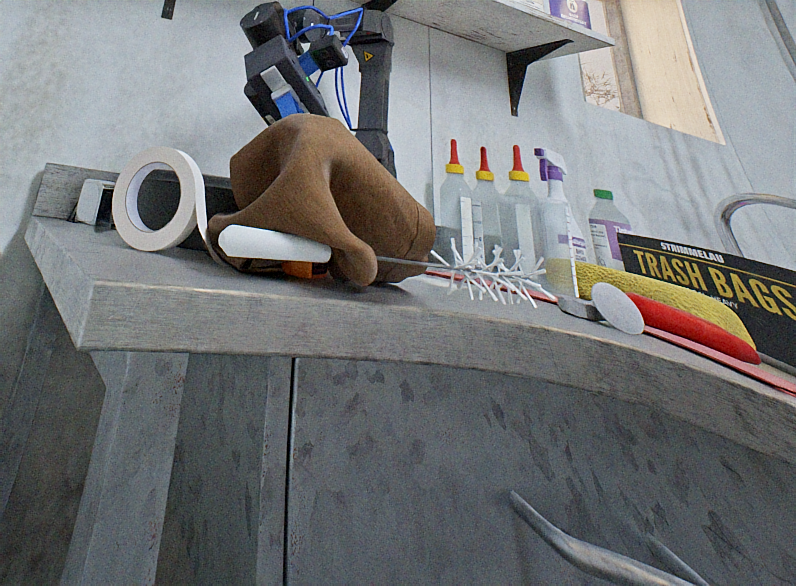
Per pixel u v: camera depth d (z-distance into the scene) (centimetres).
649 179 151.6
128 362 31.8
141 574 29.9
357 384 37.3
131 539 30.0
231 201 58.3
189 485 41.1
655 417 47.9
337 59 68.6
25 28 89.9
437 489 37.8
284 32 73.9
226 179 58.5
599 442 44.7
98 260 37.8
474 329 39.7
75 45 92.6
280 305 33.8
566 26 121.9
